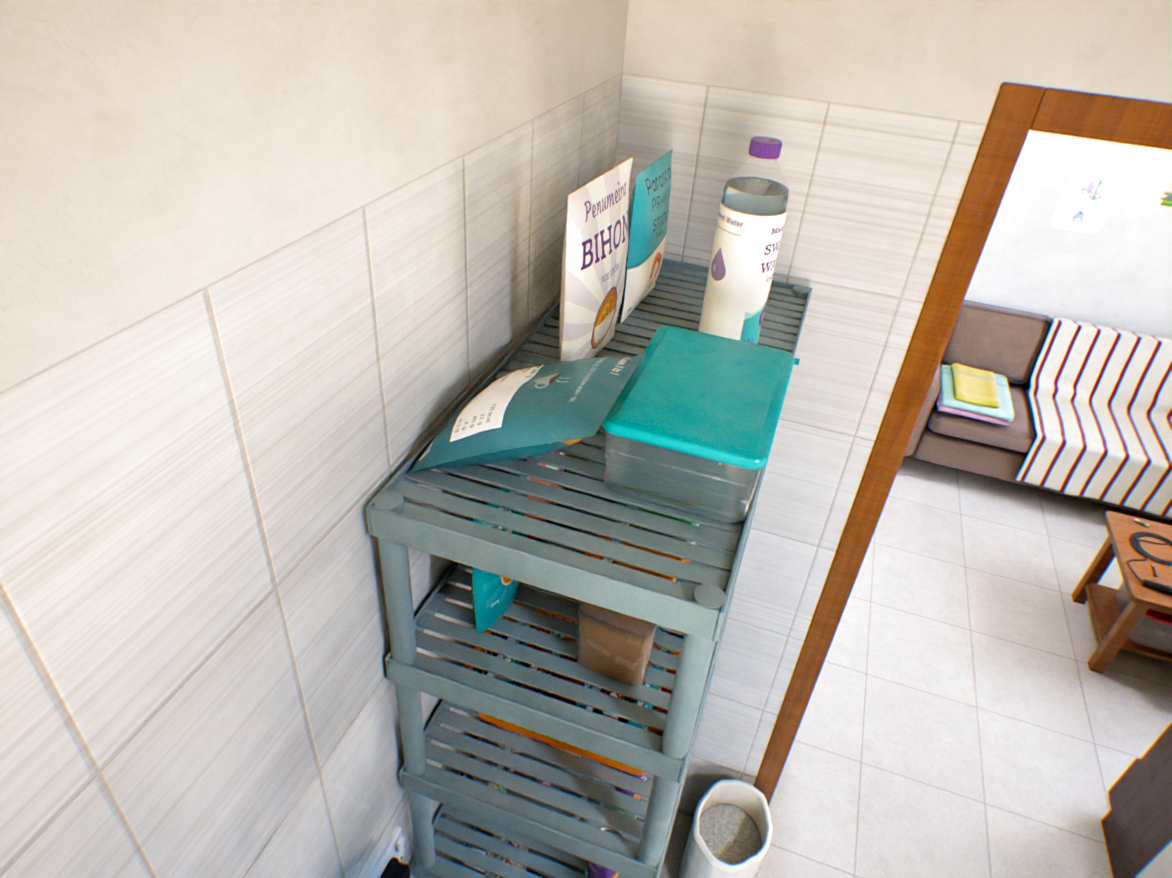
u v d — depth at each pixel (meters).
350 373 0.743
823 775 2.585
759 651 1.952
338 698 0.890
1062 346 3.833
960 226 1.268
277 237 0.597
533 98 0.992
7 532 0.442
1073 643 3.149
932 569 3.451
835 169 1.290
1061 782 2.627
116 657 0.546
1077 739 2.772
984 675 2.981
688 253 1.453
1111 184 3.656
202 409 0.566
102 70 0.427
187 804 0.667
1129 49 1.081
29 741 0.493
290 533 0.714
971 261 1.291
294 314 0.640
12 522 0.444
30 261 0.416
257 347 0.607
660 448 0.964
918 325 1.377
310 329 0.666
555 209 1.172
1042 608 3.300
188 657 0.620
